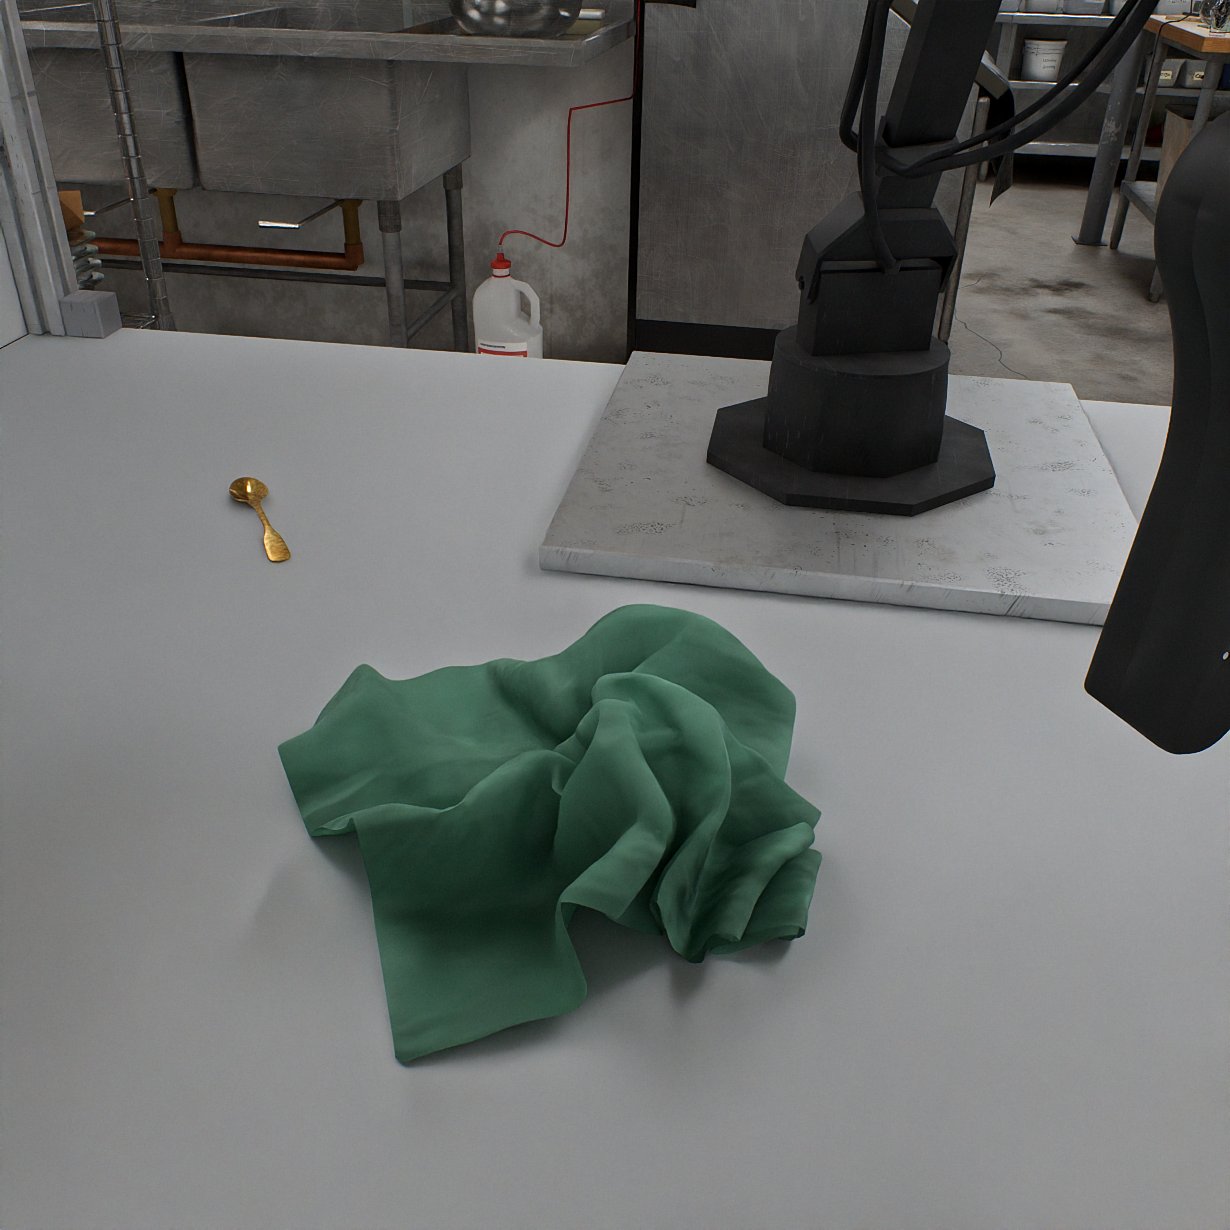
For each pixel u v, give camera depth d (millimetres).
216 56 2424
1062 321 3813
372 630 676
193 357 1072
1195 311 279
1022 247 4654
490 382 1029
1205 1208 381
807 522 765
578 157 3000
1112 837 535
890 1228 374
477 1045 432
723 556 723
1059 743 595
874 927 485
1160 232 276
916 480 804
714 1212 378
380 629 677
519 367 1064
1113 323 3806
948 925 487
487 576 733
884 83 2631
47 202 1073
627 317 3201
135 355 1074
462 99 2853
